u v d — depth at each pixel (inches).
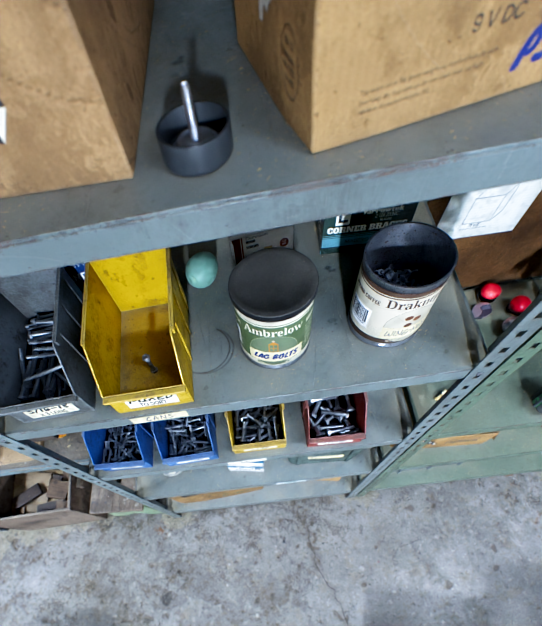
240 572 62.49
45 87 8.92
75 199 11.14
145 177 11.07
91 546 67.52
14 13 7.72
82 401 22.73
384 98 9.51
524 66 9.74
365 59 8.60
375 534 61.82
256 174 10.47
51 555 67.90
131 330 25.88
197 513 67.12
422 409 35.09
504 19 8.67
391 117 9.99
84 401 22.76
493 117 10.03
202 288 26.66
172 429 36.19
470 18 8.48
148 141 11.70
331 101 9.24
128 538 67.14
